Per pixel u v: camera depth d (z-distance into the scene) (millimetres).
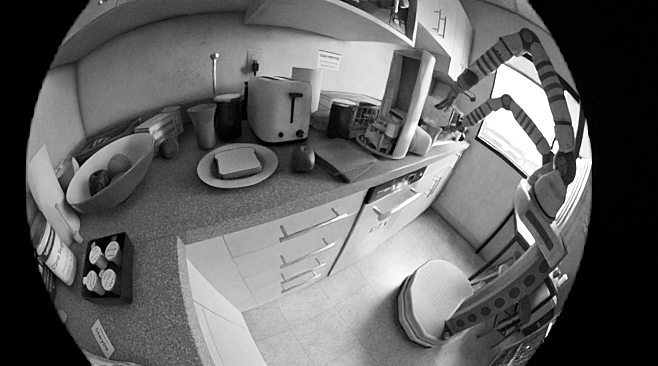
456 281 764
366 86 1002
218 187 335
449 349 519
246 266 460
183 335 113
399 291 895
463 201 1393
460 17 529
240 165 367
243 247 399
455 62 808
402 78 524
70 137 179
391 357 592
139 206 248
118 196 182
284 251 511
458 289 712
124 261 132
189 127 585
